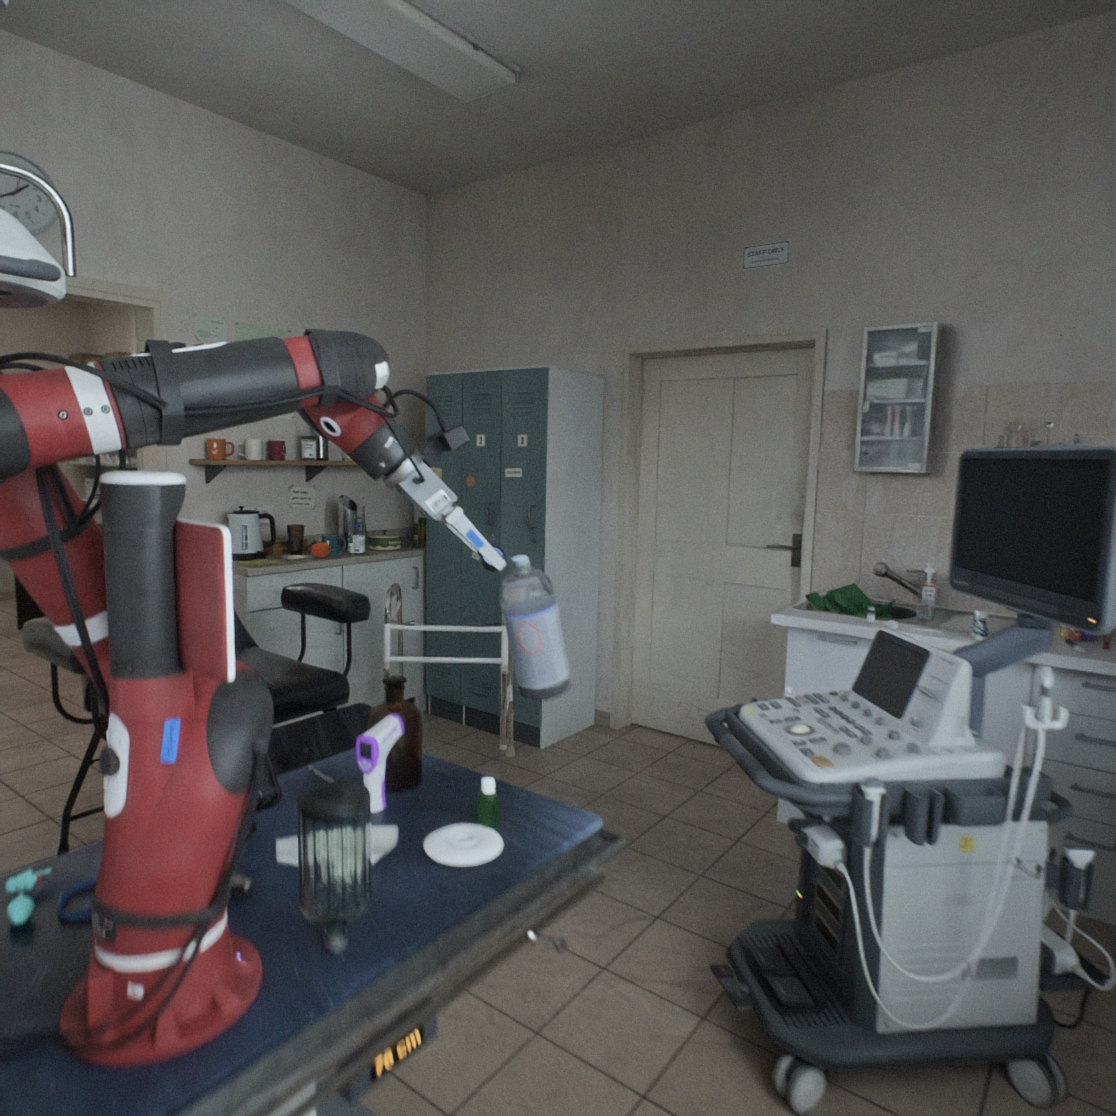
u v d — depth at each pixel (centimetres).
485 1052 178.1
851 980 168.7
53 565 88.7
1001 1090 170.5
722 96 314.1
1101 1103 167.5
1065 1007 197.2
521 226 402.6
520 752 359.2
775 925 202.7
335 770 152.2
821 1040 162.8
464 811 135.9
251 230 359.0
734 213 332.2
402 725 138.7
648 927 227.0
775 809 306.0
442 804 138.4
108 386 74.0
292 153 372.3
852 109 299.8
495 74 287.1
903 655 178.5
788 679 288.2
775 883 252.2
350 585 365.0
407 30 258.6
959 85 277.3
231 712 86.1
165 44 283.2
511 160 386.9
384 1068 90.7
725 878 254.6
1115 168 252.5
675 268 351.3
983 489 180.9
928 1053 161.6
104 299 310.7
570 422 358.1
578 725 387.3
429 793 142.8
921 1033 165.3
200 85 314.4
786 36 268.8
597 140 360.2
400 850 122.0
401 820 132.0
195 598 79.0
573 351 389.4
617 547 381.6
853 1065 159.2
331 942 96.6
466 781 148.4
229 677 77.7
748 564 353.5
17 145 282.5
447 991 96.2
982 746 160.4
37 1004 86.6
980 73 273.1
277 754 200.6
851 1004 168.6
